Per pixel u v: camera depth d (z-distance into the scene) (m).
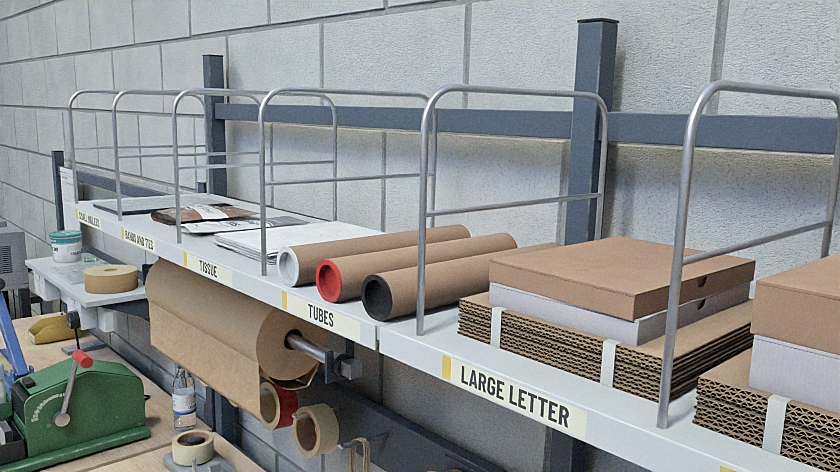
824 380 0.471
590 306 0.619
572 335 0.629
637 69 0.961
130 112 2.422
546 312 0.658
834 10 0.775
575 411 0.566
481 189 1.207
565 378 0.621
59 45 2.940
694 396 0.589
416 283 0.783
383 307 0.782
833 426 0.462
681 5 0.904
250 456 1.919
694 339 0.615
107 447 1.860
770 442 0.492
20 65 3.454
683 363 0.581
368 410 1.415
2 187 4.086
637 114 0.903
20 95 3.522
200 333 1.343
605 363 0.604
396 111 1.261
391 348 0.741
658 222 0.964
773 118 0.779
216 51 1.885
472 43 1.185
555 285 0.647
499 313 0.689
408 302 0.773
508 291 0.690
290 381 1.276
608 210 1.022
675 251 0.501
